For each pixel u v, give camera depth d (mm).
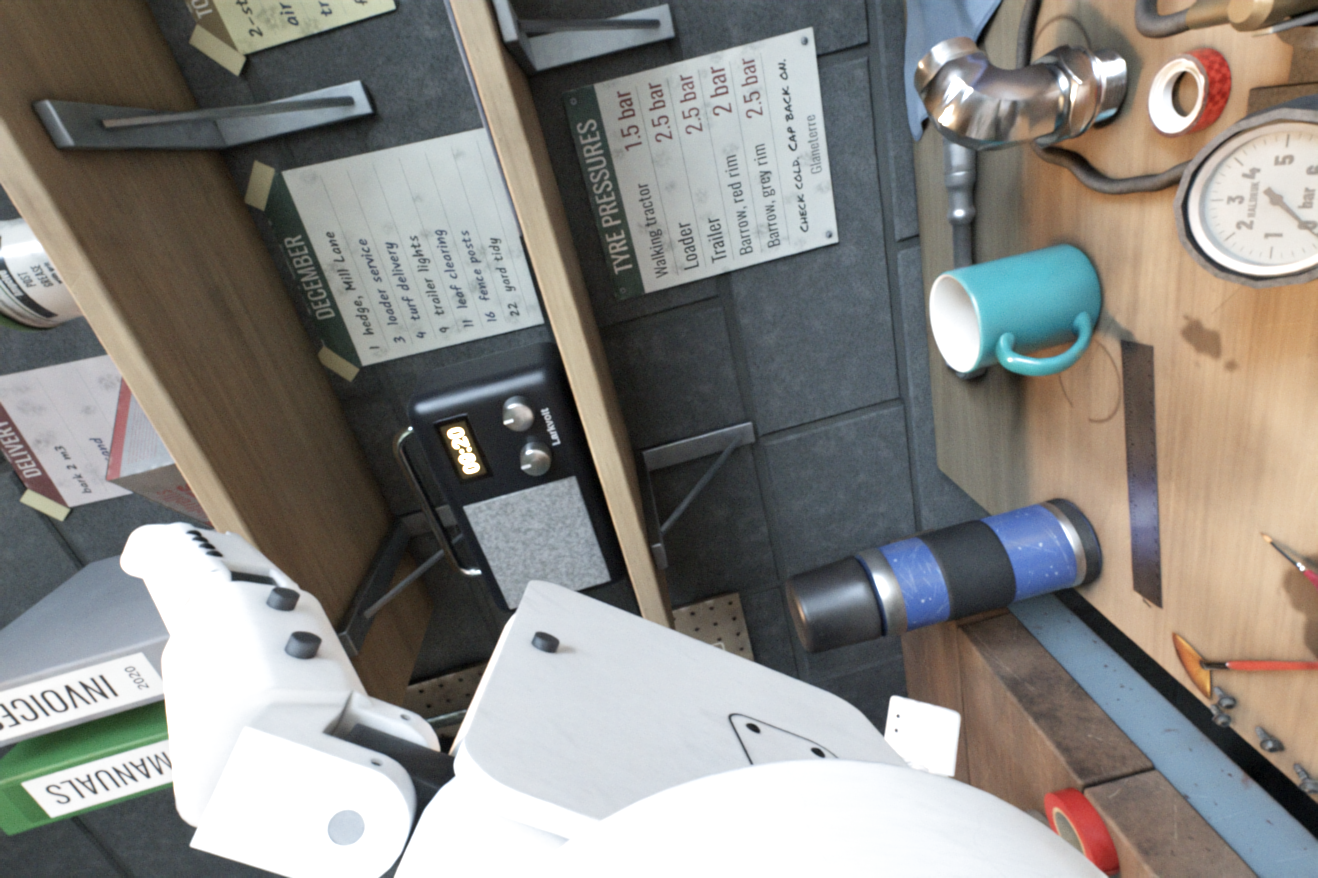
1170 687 1116
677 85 679
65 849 941
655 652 127
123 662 571
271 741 73
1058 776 596
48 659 582
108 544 786
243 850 73
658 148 698
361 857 75
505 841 66
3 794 607
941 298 557
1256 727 463
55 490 752
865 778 51
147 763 615
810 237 754
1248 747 1197
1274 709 449
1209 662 485
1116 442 527
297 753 74
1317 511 381
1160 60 404
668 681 115
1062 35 474
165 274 523
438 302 729
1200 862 496
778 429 845
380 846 75
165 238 535
